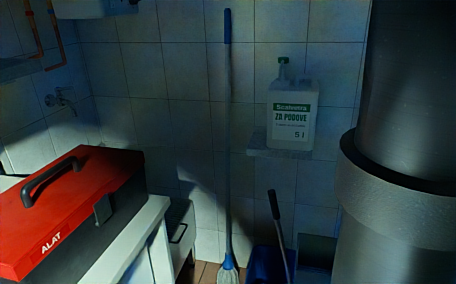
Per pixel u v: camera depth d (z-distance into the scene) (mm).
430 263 62
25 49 1152
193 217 1635
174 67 1344
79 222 629
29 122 1193
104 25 1340
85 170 756
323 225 1511
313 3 1101
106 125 1579
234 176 1517
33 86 1198
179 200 1614
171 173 1610
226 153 1351
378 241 65
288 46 1186
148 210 865
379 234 65
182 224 1446
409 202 55
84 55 1431
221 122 1404
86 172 747
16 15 1106
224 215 1645
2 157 1097
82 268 655
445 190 53
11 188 694
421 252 61
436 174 54
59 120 1338
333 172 1372
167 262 1032
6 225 579
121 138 1591
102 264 696
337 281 82
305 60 1195
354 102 1218
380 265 67
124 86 1450
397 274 65
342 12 1091
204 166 1537
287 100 1119
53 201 643
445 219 54
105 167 765
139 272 960
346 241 75
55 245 574
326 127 1290
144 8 1263
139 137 1559
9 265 492
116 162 787
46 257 556
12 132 1129
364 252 69
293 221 1549
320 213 1485
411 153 54
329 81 1205
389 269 66
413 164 55
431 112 50
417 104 51
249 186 1521
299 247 1469
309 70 1206
